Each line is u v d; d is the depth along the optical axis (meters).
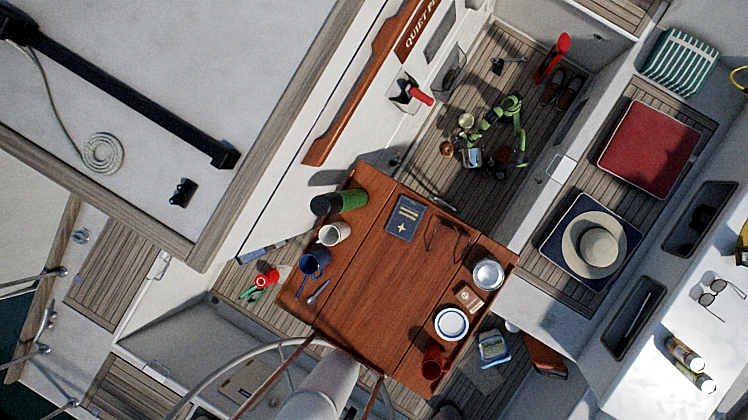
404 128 1.312
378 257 0.961
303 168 0.714
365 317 0.968
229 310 1.742
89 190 0.585
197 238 0.588
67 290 1.320
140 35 0.582
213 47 0.576
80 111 0.591
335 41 0.557
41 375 1.336
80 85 0.590
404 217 0.942
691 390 0.970
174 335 1.507
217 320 1.714
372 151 1.098
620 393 0.980
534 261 1.230
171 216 0.589
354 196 0.837
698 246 1.004
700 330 0.964
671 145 1.142
